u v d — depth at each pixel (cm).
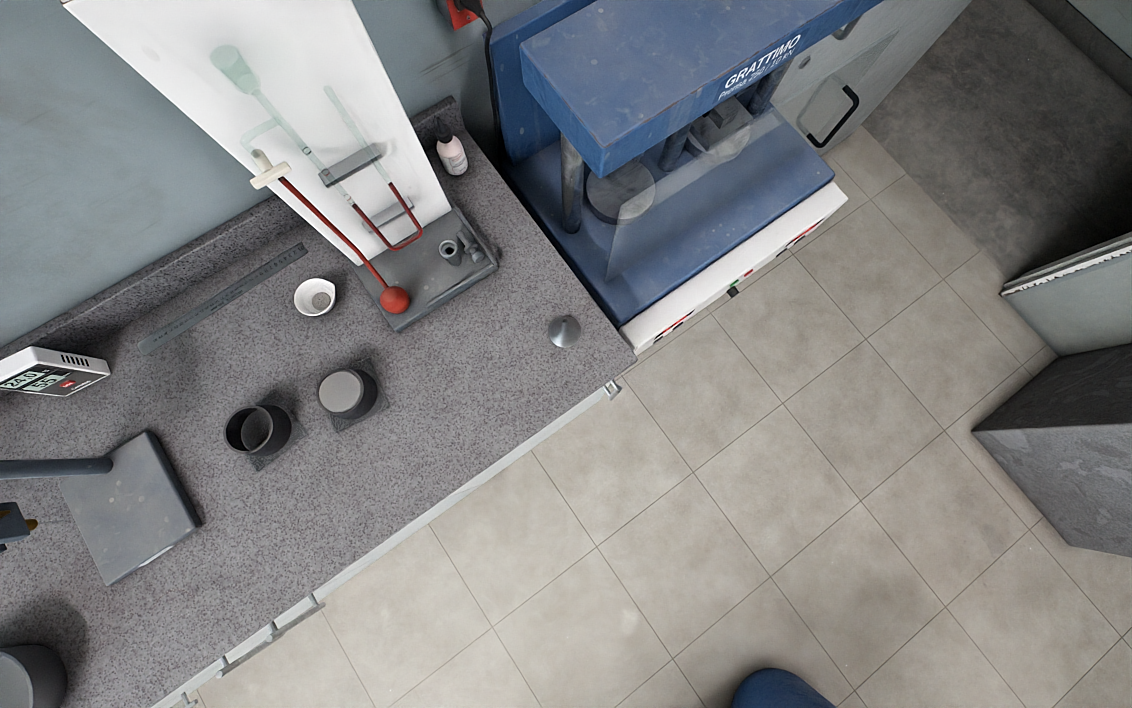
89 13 33.4
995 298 179.5
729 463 163.3
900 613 154.3
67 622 67.5
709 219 95.2
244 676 145.3
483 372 77.0
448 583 152.6
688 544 157.2
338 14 43.5
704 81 58.4
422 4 64.4
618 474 161.5
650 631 151.1
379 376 76.4
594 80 58.0
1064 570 158.6
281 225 79.3
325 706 144.1
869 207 186.6
